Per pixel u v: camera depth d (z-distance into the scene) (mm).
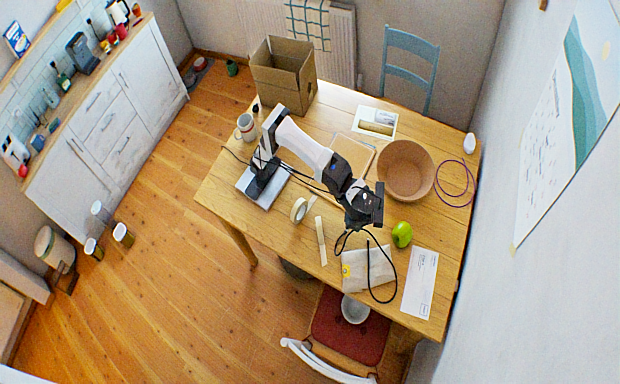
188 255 2079
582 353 220
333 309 1282
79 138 1870
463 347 702
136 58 2155
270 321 1781
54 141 1668
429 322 950
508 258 578
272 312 1805
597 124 290
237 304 1862
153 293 1984
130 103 2226
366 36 2023
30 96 1711
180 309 1900
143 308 1941
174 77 2582
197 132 2633
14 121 1627
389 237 1118
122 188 2375
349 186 854
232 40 2817
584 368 206
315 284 1842
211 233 2131
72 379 1738
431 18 1650
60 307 2041
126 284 2050
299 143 864
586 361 207
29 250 1968
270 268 1939
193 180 2385
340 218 1189
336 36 2049
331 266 1107
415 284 1017
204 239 2118
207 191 1362
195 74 3052
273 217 1242
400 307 994
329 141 1371
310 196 1258
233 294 1896
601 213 253
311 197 1253
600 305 213
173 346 1788
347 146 1330
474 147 1197
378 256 1066
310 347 1237
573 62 395
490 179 964
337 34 2032
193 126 2680
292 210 1147
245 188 1310
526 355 356
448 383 711
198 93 2892
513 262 540
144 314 1919
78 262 2221
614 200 227
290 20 2144
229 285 1929
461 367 656
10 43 1368
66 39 1869
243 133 1401
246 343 1739
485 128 1306
